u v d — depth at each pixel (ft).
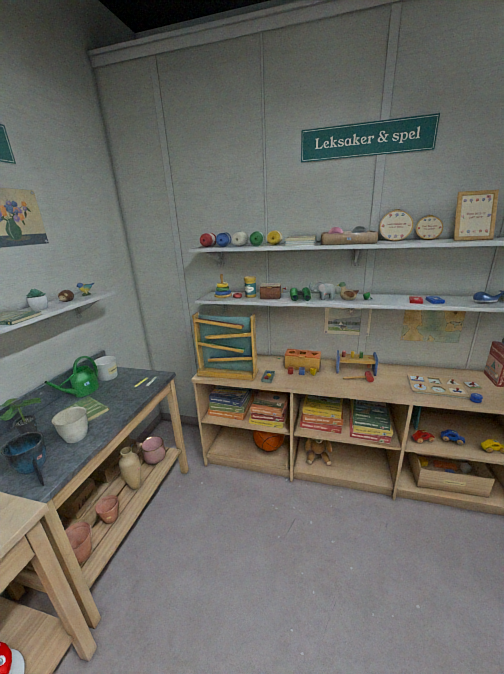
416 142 5.106
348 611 4.584
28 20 4.744
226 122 5.754
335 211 5.842
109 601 4.846
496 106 4.696
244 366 6.560
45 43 5.032
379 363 6.730
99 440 4.424
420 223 5.467
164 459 6.661
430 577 4.961
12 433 4.669
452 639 4.231
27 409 5.018
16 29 4.581
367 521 5.916
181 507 6.394
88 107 5.952
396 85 4.911
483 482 5.820
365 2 4.608
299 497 6.493
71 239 5.745
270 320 7.070
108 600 4.860
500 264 5.465
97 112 6.177
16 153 4.684
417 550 5.366
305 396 7.016
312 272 6.397
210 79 5.557
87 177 6.026
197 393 6.654
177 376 8.459
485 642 4.186
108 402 5.374
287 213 6.084
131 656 4.215
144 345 8.195
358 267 6.119
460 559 5.196
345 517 6.015
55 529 3.741
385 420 5.944
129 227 7.114
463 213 4.939
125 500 5.710
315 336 6.927
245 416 6.985
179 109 5.882
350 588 4.865
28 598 4.937
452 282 5.777
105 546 4.903
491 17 4.358
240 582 5.017
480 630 4.308
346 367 6.623
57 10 5.205
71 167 5.655
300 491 6.635
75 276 5.882
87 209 6.071
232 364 6.616
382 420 5.948
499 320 5.813
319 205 5.876
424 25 4.567
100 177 6.353
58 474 3.845
